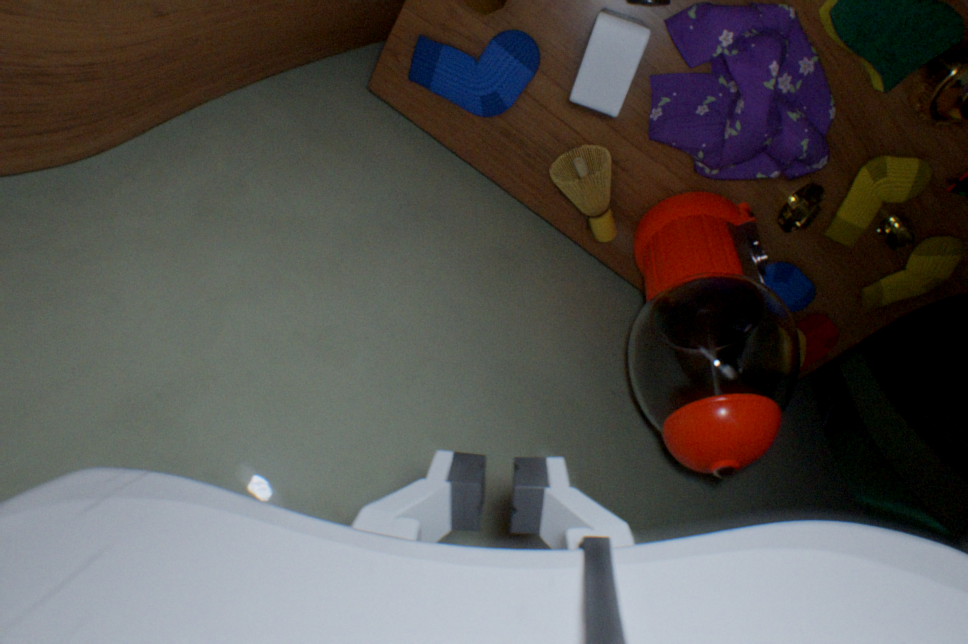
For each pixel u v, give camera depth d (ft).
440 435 0.785
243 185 0.903
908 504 4.198
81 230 0.557
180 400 0.511
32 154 0.519
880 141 0.966
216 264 0.733
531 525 0.264
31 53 0.452
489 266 1.249
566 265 1.496
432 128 1.438
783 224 1.231
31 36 0.443
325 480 0.584
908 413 4.016
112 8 0.493
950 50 0.757
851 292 1.282
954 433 4.242
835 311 1.353
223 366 0.611
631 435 1.081
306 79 1.333
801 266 1.302
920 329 4.088
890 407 3.771
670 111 1.131
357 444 0.672
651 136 1.156
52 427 0.409
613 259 1.530
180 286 0.646
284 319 0.759
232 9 0.787
